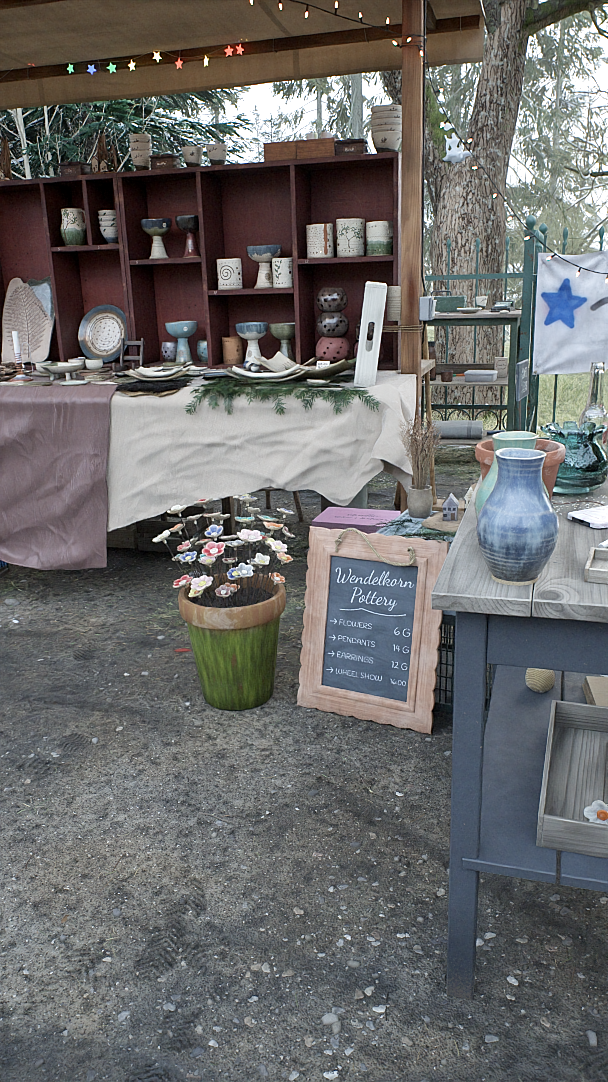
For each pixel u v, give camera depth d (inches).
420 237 116.06
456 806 52.51
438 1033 54.46
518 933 62.36
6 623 122.05
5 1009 57.40
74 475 119.96
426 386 143.58
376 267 131.15
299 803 78.47
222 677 93.53
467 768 51.48
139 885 68.63
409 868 69.49
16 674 106.14
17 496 124.45
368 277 131.96
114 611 125.04
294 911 65.26
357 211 129.44
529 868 52.25
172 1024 55.80
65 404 116.89
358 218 122.51
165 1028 55.52
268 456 110.78
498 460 46.01
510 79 248.99
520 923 63.29
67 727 93.18
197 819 76.68
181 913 65.47
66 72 153.36
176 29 136.91
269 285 131.11
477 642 48.78
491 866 52.87
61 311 140.36
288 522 166.22
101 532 121.49
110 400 115.15
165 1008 57.04
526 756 64.11
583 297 170.19
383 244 121.75
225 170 125.37
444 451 224.72
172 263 132.49
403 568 89.20
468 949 55.55
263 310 138.12
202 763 85.43
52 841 74.38
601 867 52.12
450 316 194.30
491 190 253.28
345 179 128.53
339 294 126.55
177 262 131.12
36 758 87.36
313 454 107.83
